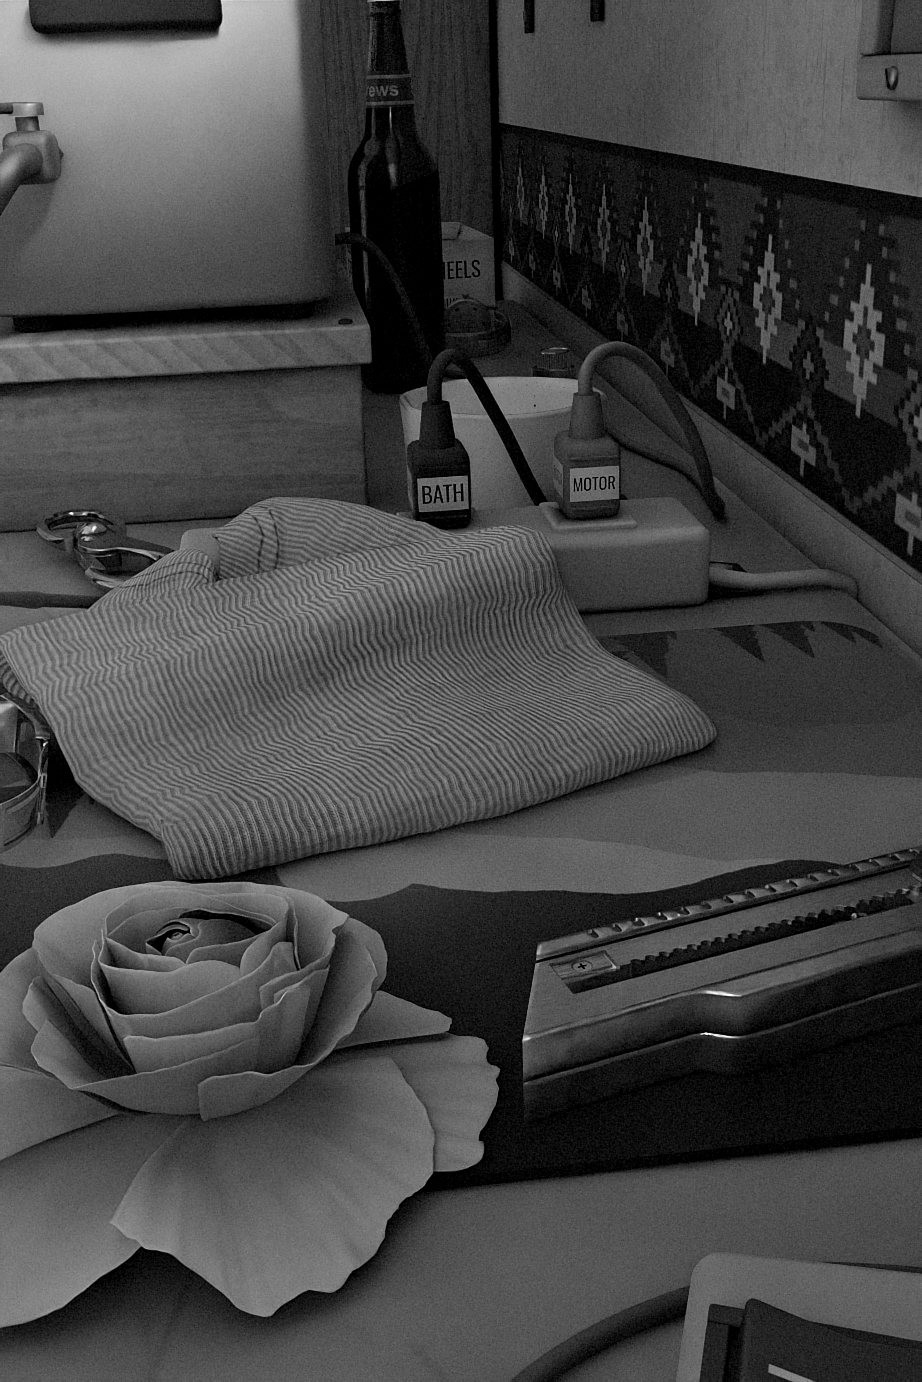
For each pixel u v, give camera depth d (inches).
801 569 23.68
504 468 24.92
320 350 26.25
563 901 14.24
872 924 12.23
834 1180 10.76
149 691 16.70
